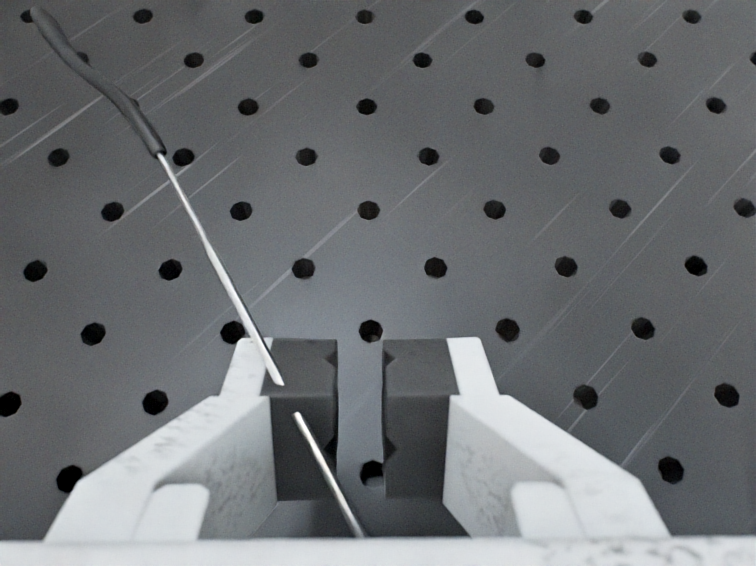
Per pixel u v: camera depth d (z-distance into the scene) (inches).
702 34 8.10
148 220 6.93
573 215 7.05
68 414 6.11
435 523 5.79
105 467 2.64
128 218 6.94
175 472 2.66
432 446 3.34
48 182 7.10
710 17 8.21
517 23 8.12
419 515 5.81
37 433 6.04
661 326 6.56
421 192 7.13
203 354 6.36
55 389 6.20
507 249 6.87
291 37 7.96
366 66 7.81
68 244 6.81
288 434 3.30
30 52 7.80
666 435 6.13
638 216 7.06
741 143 7.46
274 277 6.70
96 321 6.48
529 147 7.39
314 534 5.73
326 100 7.60
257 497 3.27
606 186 7.20
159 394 6.39
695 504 5.89
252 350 3.57
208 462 2.84
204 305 6.56
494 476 3.00
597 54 7.94
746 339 6.52
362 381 6.28
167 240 6.84
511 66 7.85
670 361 6.42
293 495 3.47
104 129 7.38
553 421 6.16
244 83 7.68
